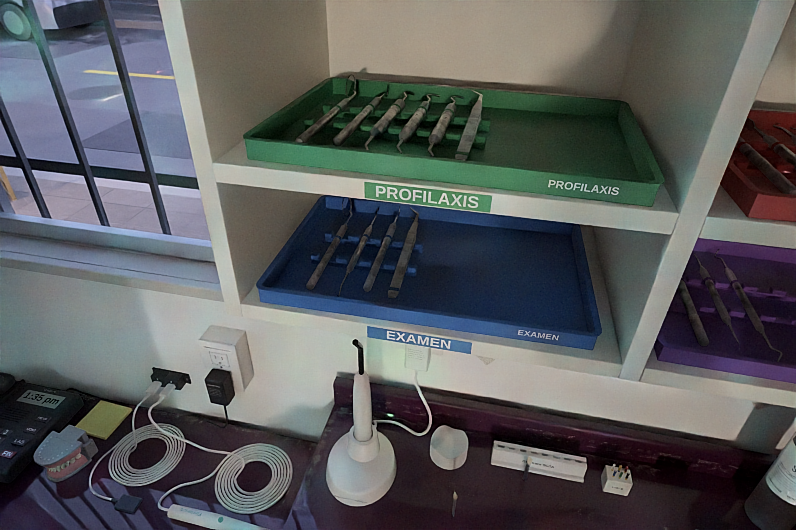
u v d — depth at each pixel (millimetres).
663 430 798
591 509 730
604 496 747
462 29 539
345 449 765
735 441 778
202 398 1022
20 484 908
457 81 569
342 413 866
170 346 953
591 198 332
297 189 371
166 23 324
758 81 271
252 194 445
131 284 853
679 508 733
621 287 428
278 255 484
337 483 726
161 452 968
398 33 555
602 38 515
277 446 983
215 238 414
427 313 415
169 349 959
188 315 895
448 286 473
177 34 327
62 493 895
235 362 869
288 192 522
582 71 535
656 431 802
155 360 987
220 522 835
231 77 385
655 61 419
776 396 378
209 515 843
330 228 560
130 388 1059
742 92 275
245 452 966
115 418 1024
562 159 386
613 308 444
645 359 386
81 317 964
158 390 1041
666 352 392
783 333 425
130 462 948
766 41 260
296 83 505
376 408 867
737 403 738
